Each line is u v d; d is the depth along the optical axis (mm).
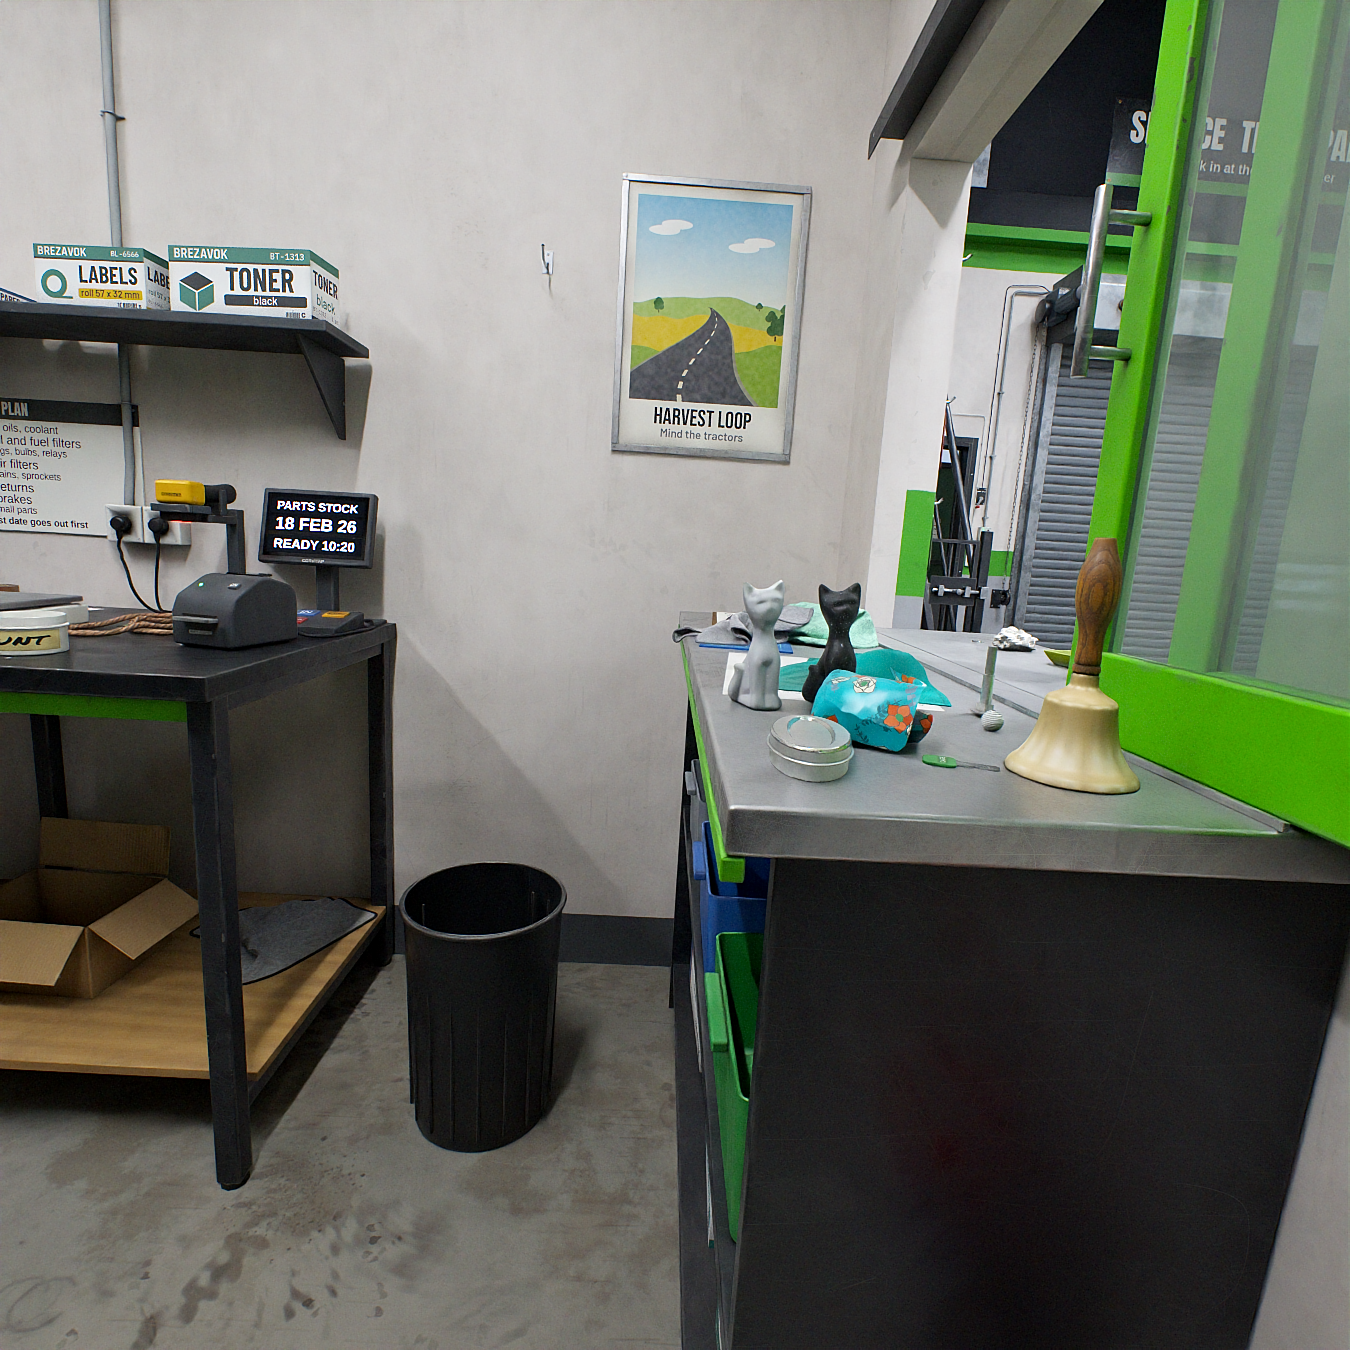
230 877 1124
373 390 1662
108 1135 1286
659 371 1663
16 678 1012
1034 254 5706
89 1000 1391
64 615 1134
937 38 1121
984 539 3065
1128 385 572
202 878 1100
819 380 1677
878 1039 429
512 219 1605
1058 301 5436
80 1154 1243
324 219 1598
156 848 1586
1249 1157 449
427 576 1738
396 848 1855
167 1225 1128
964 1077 435
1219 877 405
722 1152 692
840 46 1558
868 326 1590
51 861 1591
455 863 1865
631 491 1712
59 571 1719
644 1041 1628
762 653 631
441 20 1535
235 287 1446
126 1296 1019
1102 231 553
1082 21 986
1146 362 556
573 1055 1569
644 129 1579
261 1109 1368
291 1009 1406
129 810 1825
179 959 1542
